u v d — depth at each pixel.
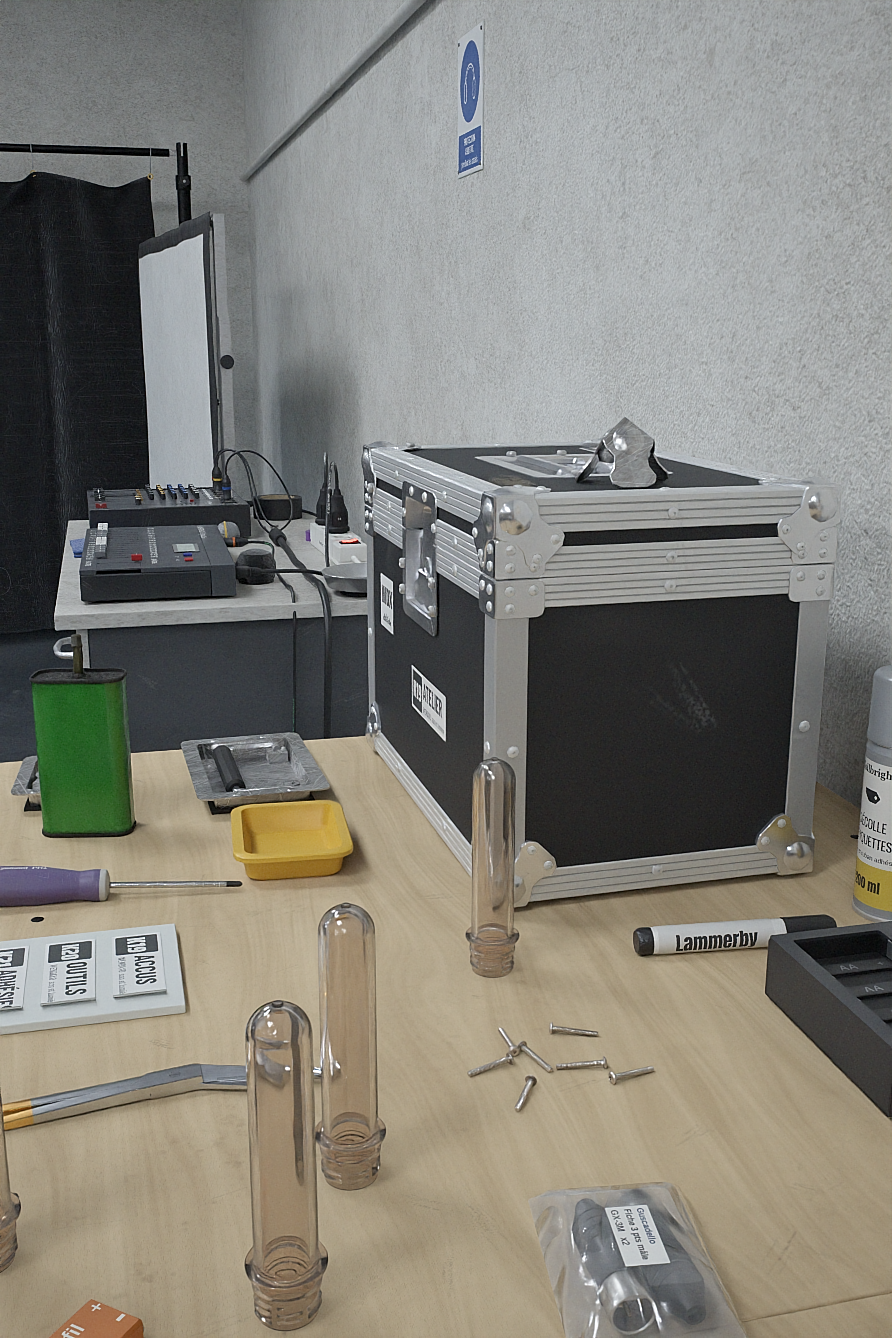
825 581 0.892
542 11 1.742
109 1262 0.557
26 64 4.827
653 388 1.467
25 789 1.072
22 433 4.878
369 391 3.027
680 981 0.798
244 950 0.836
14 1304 0.533
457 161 2.188
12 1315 0.527
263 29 4.398
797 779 0.926
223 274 3.084
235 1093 0.680
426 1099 0.675
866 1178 0.613
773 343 1.199
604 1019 0.754
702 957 0.828
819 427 1.131
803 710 0.914
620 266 1.537
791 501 0.872
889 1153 0.632
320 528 2.680
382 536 1.132
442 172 2.285
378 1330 0.520
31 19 4.796
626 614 0.861
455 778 0.958
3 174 4.897
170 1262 0.557
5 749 3.821
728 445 1.298
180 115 4.996
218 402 3.156
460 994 0.782
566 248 1.709
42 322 4.833
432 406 2.456
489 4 1.965
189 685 2.187
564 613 0.849
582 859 0.897
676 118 1.367
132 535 2.501
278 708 2.235
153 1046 0.725
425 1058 0.713
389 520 1.096
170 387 3.804
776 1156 0.630
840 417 1.098
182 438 3.653
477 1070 0.697
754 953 0.834
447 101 2.225
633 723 0.882
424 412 2.521
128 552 2.314
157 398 4.083
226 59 4.988
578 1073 0.699
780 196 1.171
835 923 0.842
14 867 0.899
